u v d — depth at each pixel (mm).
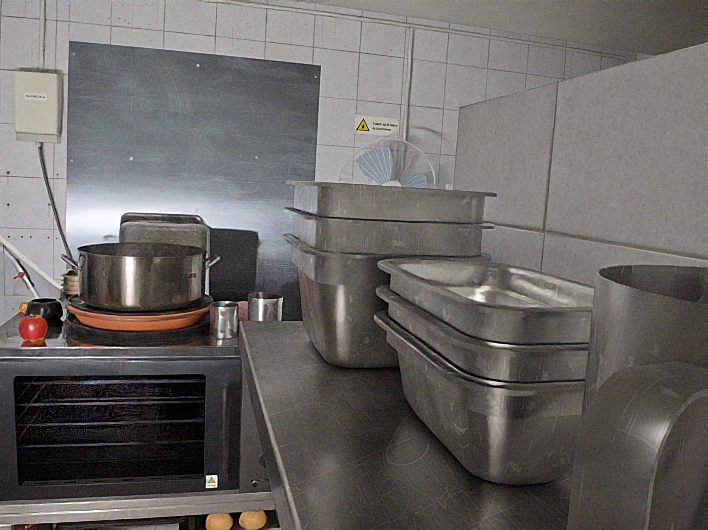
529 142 533
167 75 2301
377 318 387
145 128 2307
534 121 526
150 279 1774
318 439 347
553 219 494
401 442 349
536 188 521
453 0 2258
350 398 418
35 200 2242
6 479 1640
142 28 2255
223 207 2424
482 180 622
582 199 456
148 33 2263
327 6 2421
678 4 2090
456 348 290
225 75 2355
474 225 461
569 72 2739
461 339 271
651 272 211
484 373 272
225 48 2343
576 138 465
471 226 460
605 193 430
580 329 273
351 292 459
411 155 2599
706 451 129
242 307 2173
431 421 346
